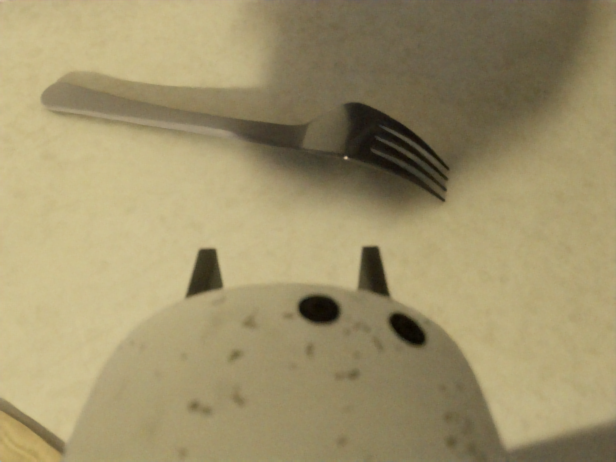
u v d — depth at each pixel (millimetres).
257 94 197
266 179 179
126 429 55
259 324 63
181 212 172
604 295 160
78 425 64
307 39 212
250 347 60
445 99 198
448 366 66
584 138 190
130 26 214
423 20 219
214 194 175
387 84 201
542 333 154
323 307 66
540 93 200
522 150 187
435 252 166
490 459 56
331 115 166
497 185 179
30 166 179
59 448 136
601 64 208
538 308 158
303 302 67
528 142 188
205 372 58
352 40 212
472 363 149
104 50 207
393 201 175
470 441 56
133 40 210
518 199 176
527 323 155
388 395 56
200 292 90
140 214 171
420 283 161
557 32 217
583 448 139
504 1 226
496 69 206
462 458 53
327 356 59
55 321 153
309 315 64
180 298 157
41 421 139
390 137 163
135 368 63
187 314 69
